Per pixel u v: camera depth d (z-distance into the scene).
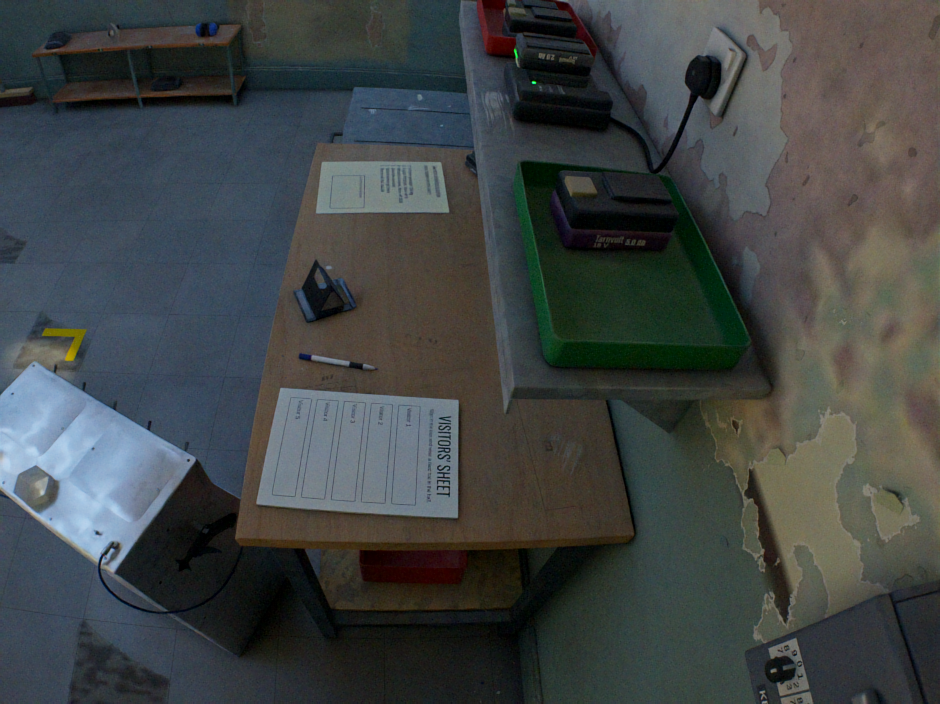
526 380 0.499
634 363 0.512
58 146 2.760
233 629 1.287
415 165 1.375
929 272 0.344
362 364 0.965
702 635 0.625
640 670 0.782
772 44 0.514
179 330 2.064
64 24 2.778
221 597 1.160
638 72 0.865
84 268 2.200
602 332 0.543
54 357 1.898
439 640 1.504
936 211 0.335
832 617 0.335
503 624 1.489
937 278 0.337
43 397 0.910
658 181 0.607
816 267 0.471
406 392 0.953
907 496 0.355
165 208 2.503
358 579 1.401
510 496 0.857
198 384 1.927
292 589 1.537
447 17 3.104
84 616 1.365
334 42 3.166
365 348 1.000
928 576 0.325
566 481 0.885
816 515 0.456
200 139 2.903
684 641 0.666
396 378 0.968
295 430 0.872
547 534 0.824
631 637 0.828
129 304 2.110
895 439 0.372
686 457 0.708
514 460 0.898
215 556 1.070
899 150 0.365
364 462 0.854
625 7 0.906
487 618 1.397
